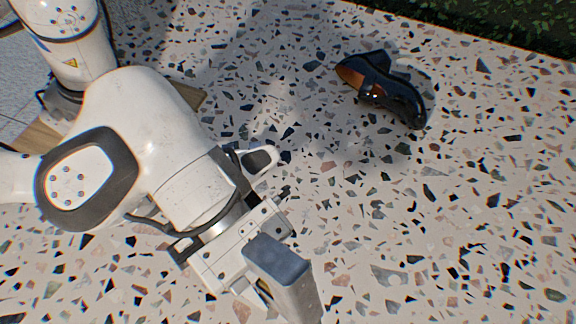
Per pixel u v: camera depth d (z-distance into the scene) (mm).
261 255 386
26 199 525
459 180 855
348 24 1121
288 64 1033
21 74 1986
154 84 426
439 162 879
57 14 564
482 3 1354
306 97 973
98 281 728
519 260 762
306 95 977
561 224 804
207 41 1074
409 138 912
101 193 396
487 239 784
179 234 421
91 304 707
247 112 945
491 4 1346
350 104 964
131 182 408
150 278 733
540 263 760
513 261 761
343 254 763
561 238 787
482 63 1046
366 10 1155
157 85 427
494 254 768
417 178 856
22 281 726
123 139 412
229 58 1041
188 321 694
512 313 710
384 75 925
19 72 1993
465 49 1074
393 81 909
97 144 398
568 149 903
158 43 1067
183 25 1107
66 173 399
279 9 1151
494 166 875
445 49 1072
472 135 920
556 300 723
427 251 769
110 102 414
